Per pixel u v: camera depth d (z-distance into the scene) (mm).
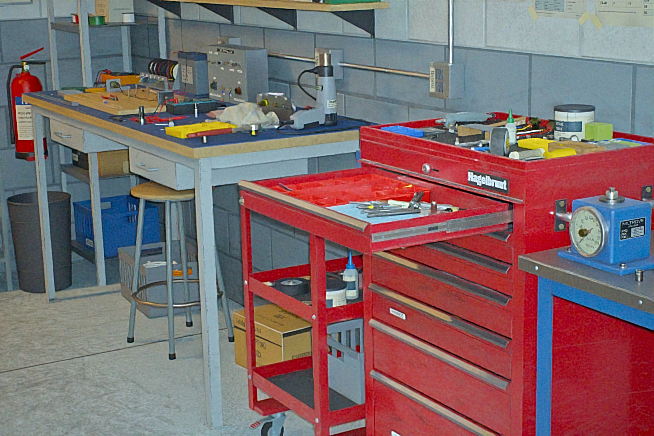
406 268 3076
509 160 2645
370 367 3294
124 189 6037
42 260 5398
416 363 3091
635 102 2977
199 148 3623
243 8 4779
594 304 2417
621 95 3017
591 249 2449
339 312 3293
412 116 3839
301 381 3684
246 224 3603
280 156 3804
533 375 2722
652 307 2228
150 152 4007
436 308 3278
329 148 3890
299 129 3915
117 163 5516
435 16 3659
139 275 5076
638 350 2879
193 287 5082
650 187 2796
